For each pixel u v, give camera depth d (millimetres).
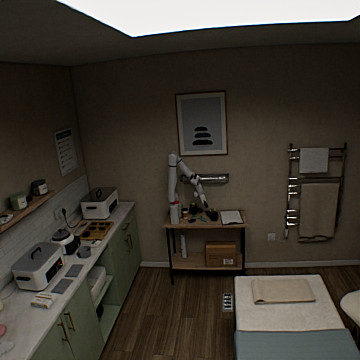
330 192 2779
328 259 3146
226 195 3079
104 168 3190
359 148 2702
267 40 2224
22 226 2102
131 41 1849
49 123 2517
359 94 2541
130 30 1307
